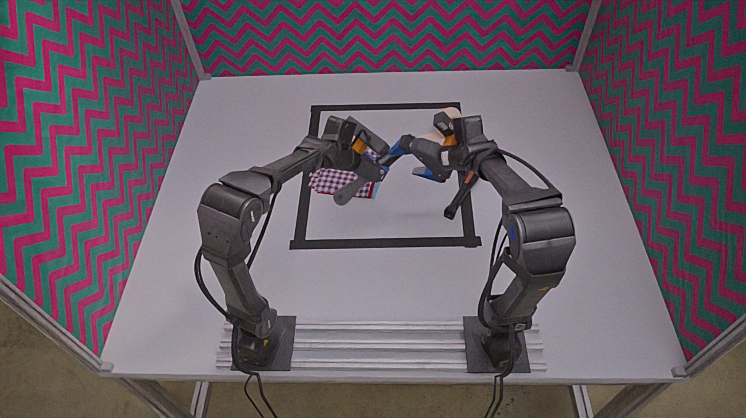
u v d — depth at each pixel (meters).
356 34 1.588
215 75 1.728
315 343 1.099
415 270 1.218
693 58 1.012
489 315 0.928
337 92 1.647
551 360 1.065
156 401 1.279
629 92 1.293
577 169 1.389
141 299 1.208
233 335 0.967
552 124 1.503
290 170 0.871
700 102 0.992
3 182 0.841
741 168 0.875
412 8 1.513
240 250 0.807
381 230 1.297
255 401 1.822
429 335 1.114
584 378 1.039
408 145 1.103
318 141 1.002
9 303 0.849
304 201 1.369
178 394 1.852
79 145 1.053
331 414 1.781
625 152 1.321
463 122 1.000
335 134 1.036
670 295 1.108
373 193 1.366
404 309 1.156
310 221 1.327
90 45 1.092
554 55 1.625
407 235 1.283
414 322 1.113
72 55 1.029
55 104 0.976
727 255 0.915
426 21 1.546
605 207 1.304
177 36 1.546
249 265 0.994
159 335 1.148
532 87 1.612
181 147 1.526
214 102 1.649
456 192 1.361
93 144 1.104
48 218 0.955
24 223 0.891
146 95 1.347
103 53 1.143
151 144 1.375
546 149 1.442
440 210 1.326
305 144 0.976
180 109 1.567
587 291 1.159
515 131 1.493
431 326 1.106
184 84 1.599
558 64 1.651
